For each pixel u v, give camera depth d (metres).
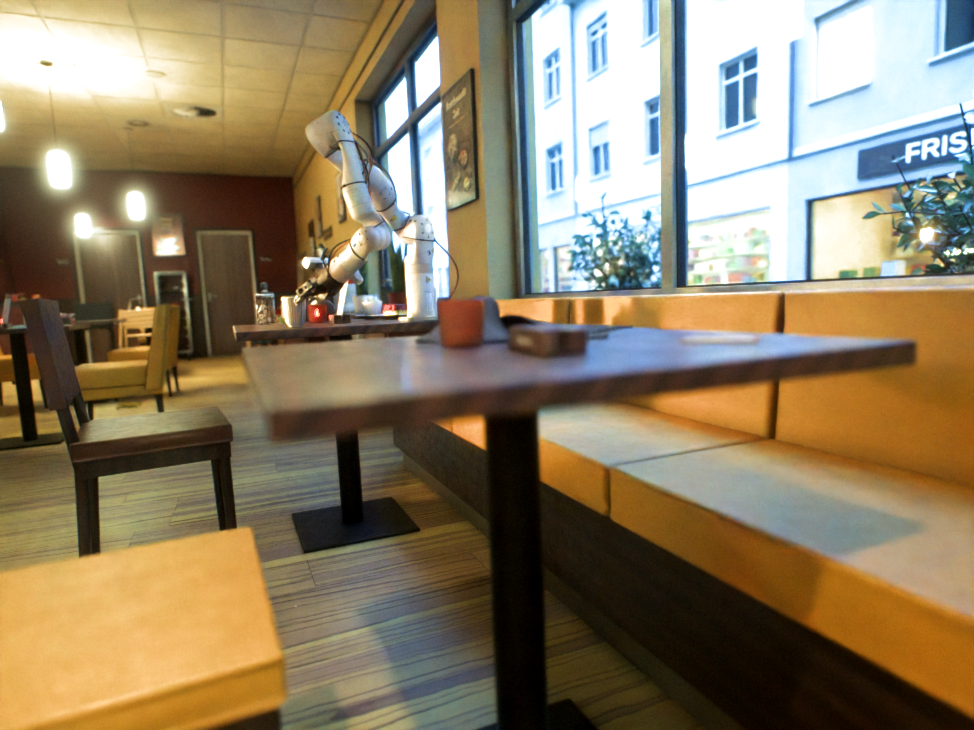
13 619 0.716
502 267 3.185
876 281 1.449
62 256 9.398
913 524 0.882
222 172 10.016
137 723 0.566
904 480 1.078
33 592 0.784
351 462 2.199
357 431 0.447
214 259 10.336
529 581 0.879
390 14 4.380
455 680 1.307
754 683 0.957
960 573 0.730
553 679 1.296
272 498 2.594
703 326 1.632
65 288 9.451
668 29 2.020
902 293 1.149
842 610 0.770
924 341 1.114
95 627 0.691
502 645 0.898
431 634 1.490
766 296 1.438
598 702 1.217
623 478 1.198
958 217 2.968
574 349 0.698
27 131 7.335
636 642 1.315
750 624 0.955
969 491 1.008
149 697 0.571
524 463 0.858
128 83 5.935
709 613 1.039
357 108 5.717
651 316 1.831
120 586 0.792
